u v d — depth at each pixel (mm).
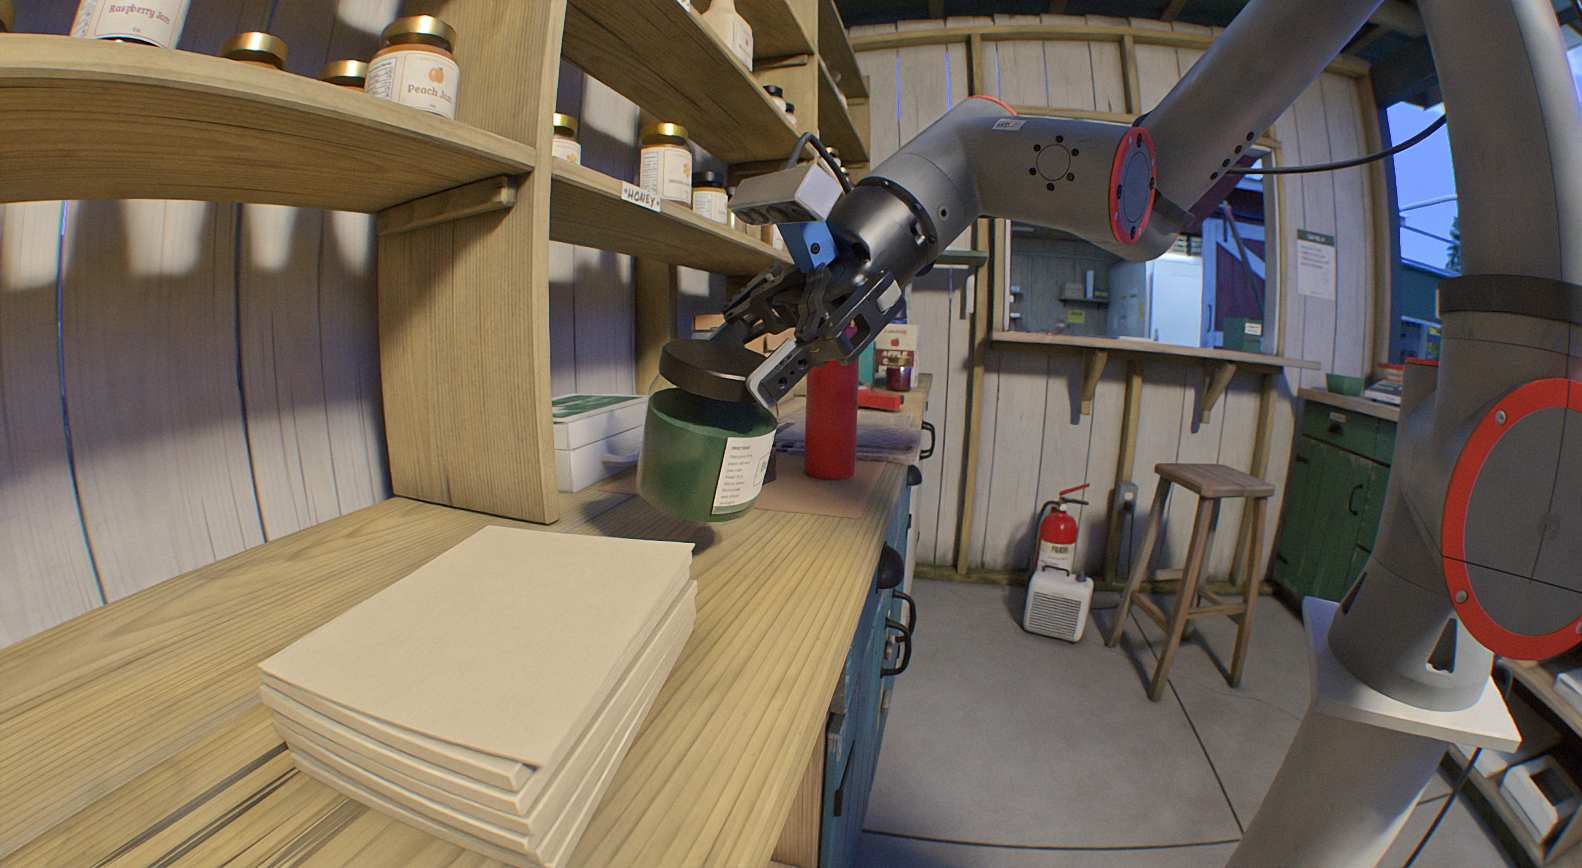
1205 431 1947
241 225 347
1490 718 141
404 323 442
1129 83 1700
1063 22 1773
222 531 356
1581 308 61
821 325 334
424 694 144
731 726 213
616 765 181
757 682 245
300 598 270
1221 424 1920
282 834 112
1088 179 294
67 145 93
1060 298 8424
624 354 1074
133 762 102
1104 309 8373
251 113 168
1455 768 637
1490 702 152
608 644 186
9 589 128
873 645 692
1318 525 1558
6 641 115
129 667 151
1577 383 67
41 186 103
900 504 925
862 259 345
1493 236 103
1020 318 8801
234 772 128
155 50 96
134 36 88
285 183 280
